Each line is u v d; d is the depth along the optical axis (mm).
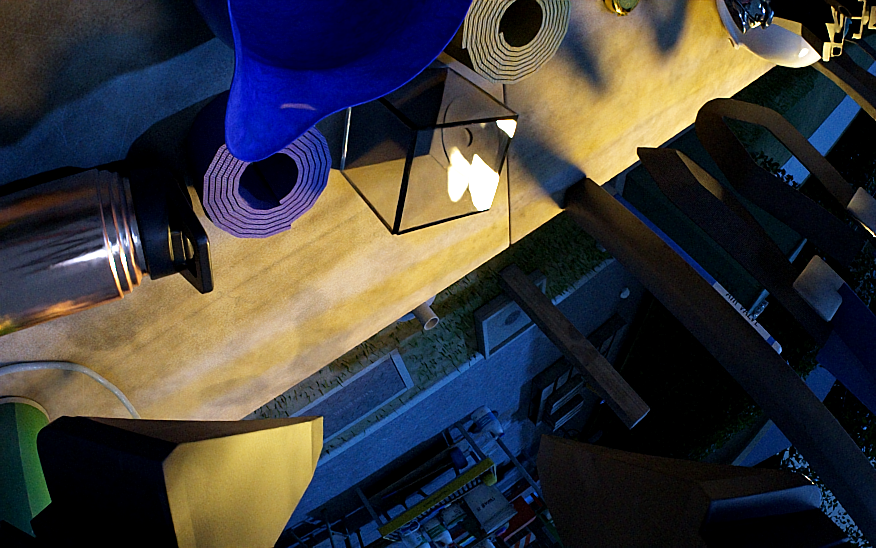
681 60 509
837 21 232
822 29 231
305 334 456
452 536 5659
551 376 4071
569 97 442
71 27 176
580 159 526
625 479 87
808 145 446
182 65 231
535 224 563
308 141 260
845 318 327
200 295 349
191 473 69
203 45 231
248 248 349
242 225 272
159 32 210
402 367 2240
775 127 462
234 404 464
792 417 364
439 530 3639
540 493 3672
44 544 56
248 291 377
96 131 222
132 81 218
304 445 120
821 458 339
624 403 1736
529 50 304
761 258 383
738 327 423
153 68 221
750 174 472
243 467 87
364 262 436
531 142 456
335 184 358
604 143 533
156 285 317
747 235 396
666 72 508
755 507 60
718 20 497
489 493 3642
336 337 488
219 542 77
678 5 434
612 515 89
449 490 3403
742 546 55
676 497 70
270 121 162
